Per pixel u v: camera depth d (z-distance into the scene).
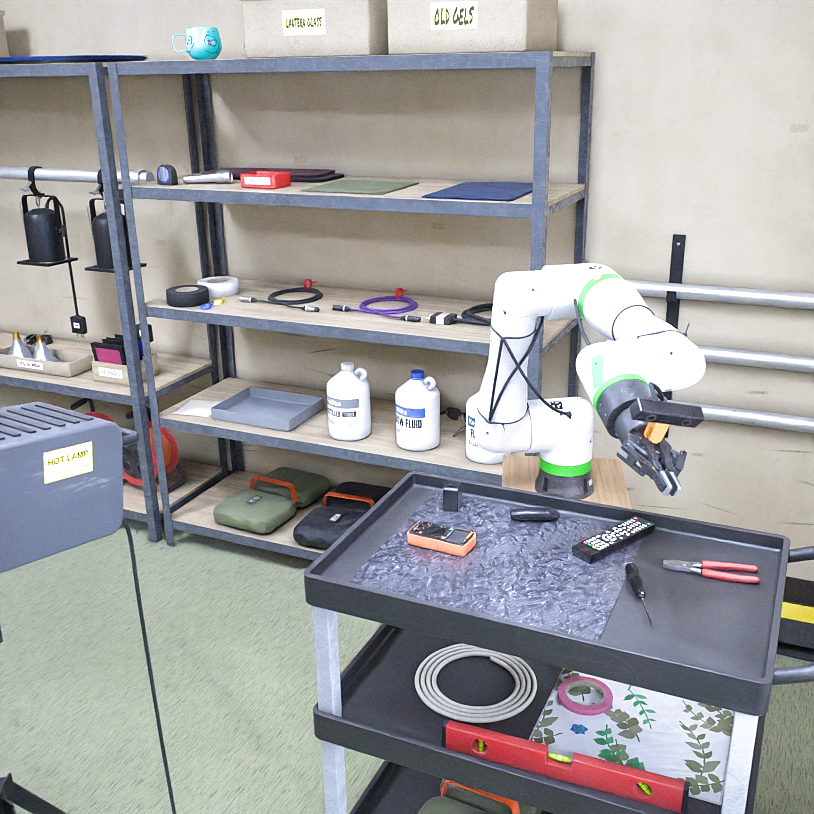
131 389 3.423
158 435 3.442
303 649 2.952
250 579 3.363
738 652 1.487
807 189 2.710
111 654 2.945
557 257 3.097
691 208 2.865
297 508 3.635
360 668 1.961
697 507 3.179
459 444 3.118
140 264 3.550
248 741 2.552
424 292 3.349
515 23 2.479
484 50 2.538
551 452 2.336
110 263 3.461
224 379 3.819
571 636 1.487
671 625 1.562
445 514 1.958
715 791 1.616
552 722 1.793
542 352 2.719
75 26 3.608
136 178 3.337
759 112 2.697
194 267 3.750
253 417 3.298
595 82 2.862
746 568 1.714
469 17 2.525
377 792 2.136
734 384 2.987
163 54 3.482
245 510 3.452
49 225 3.573
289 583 3.332
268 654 2.930
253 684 2.789
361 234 3.379
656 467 1.483
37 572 3.438
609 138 2.899
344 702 1.862
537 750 1.648
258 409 3.463
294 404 3.508
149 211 3.753
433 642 2.050
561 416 2.293
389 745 1.731
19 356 3.795
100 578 3.389
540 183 2.523
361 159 3.281
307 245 3.491
